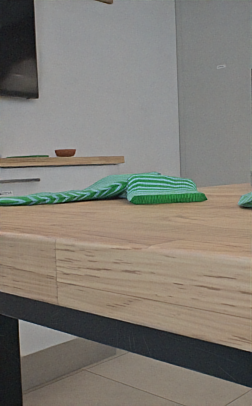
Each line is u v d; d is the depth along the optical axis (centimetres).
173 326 21.6
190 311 20.9
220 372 26.9
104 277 24.3
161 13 286.1
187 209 40.2
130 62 269.4
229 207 40.5
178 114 297.1
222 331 19.9
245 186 75.5
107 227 30.1
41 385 196.8
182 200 47.6
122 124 266.0
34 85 218.4
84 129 248.0
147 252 22.3
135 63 272.1
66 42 239.4
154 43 282.4
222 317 19.9
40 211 44.0
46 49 231.4
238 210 37.7
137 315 23.0
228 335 19.8
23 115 223.4
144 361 216.9
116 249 23.6
